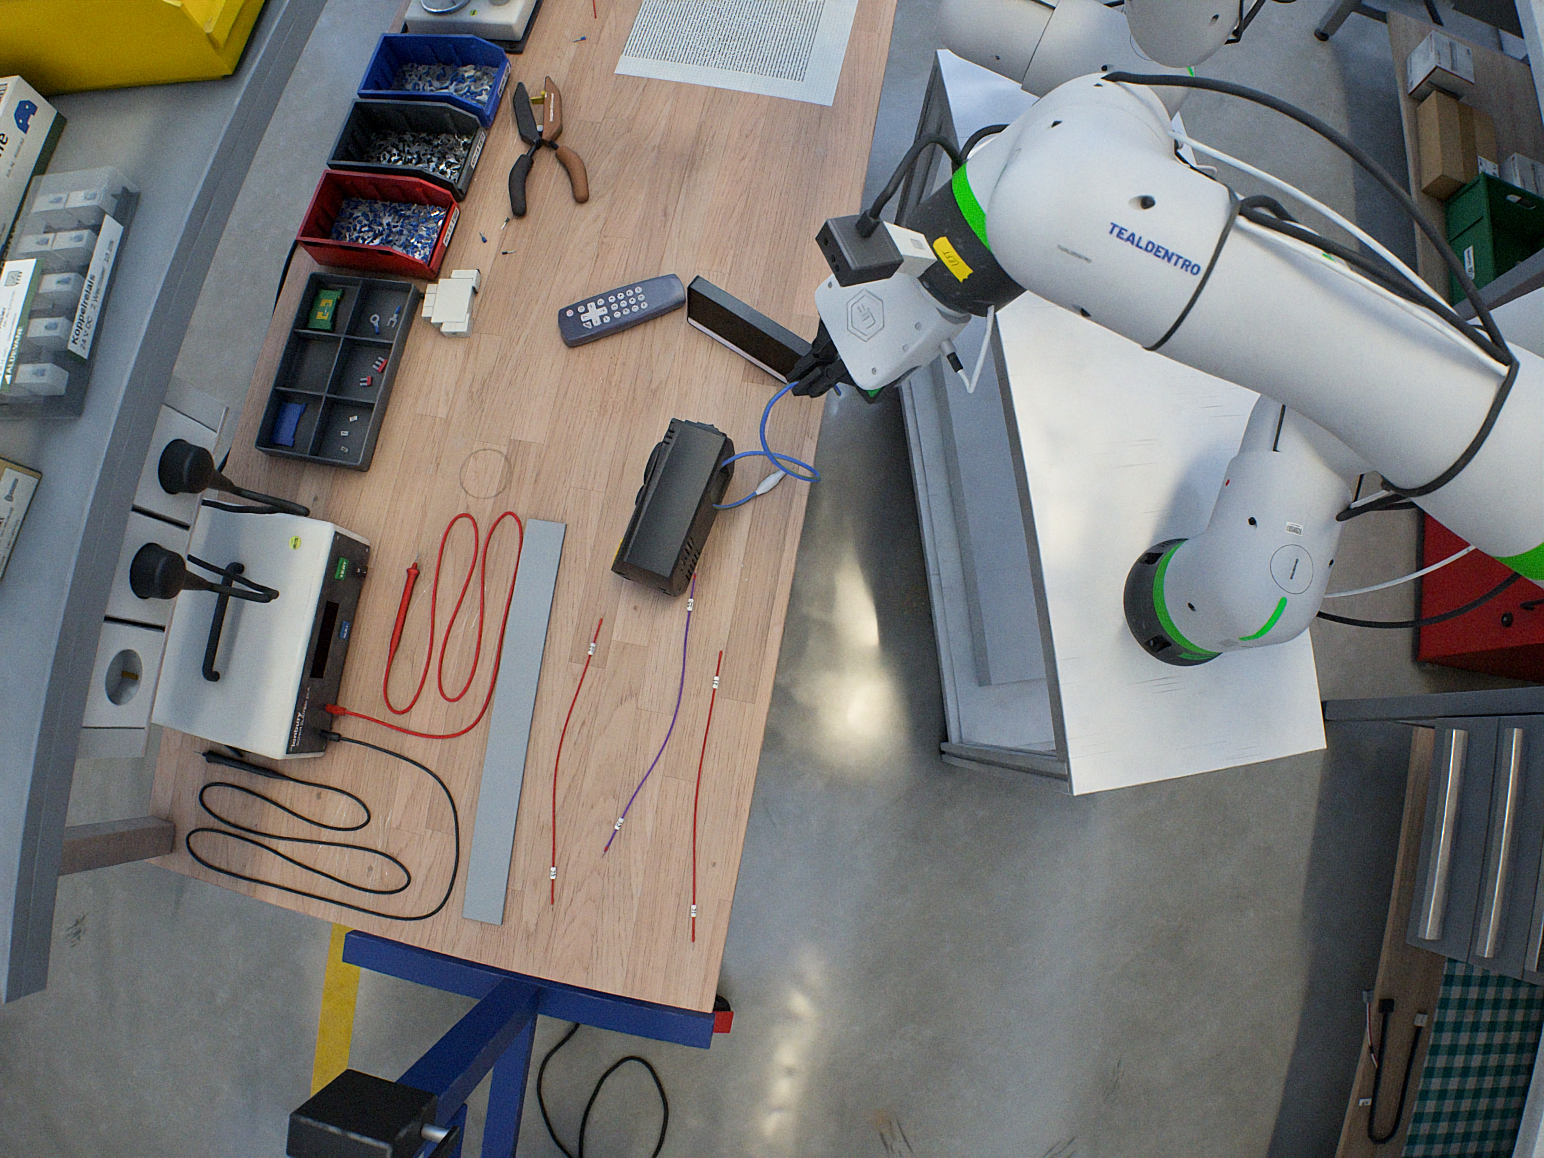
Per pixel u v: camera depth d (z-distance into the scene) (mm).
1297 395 463
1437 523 1840
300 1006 1725
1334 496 810
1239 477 857
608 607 1001
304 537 899
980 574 1650
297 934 1753
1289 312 431
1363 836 1811
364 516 1016
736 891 1788
